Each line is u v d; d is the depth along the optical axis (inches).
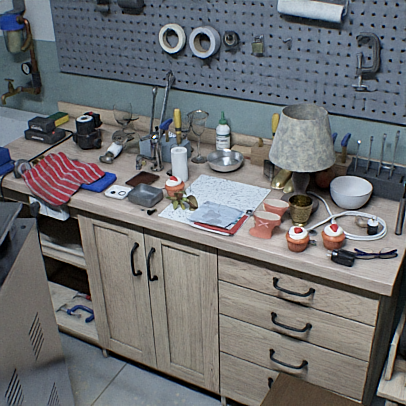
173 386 96.72
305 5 75.91
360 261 67.98
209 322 83.65
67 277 117.45
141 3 89.56
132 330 94.27
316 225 74.50
